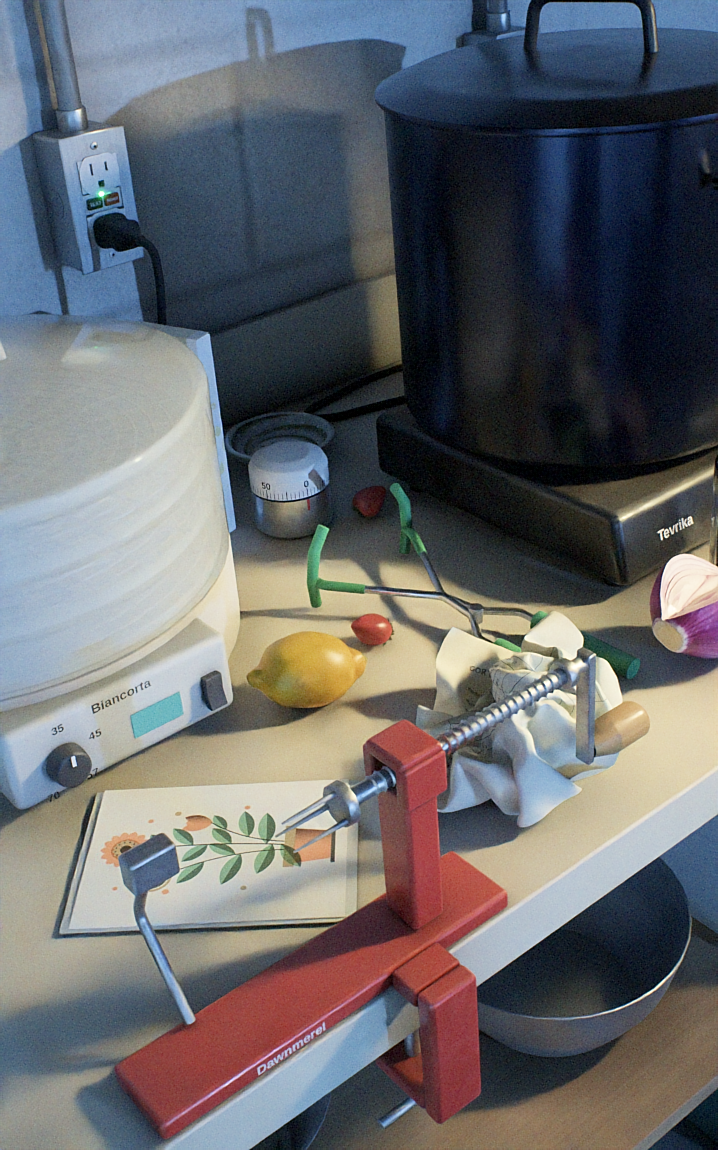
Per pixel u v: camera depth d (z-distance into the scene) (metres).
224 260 1.189
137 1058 0.617
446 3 1.239
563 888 0.717
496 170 0.852
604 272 0.864
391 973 0.651
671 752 0.791
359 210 1.262
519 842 0.736
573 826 0.744
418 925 0.668
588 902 0.739
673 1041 1.134
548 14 1.320
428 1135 1.075
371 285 1.287
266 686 0.834
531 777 0.726
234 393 1.232
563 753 0.747
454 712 0.826
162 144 1.111
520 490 0.969
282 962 0.660
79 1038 0.645
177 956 0.685
